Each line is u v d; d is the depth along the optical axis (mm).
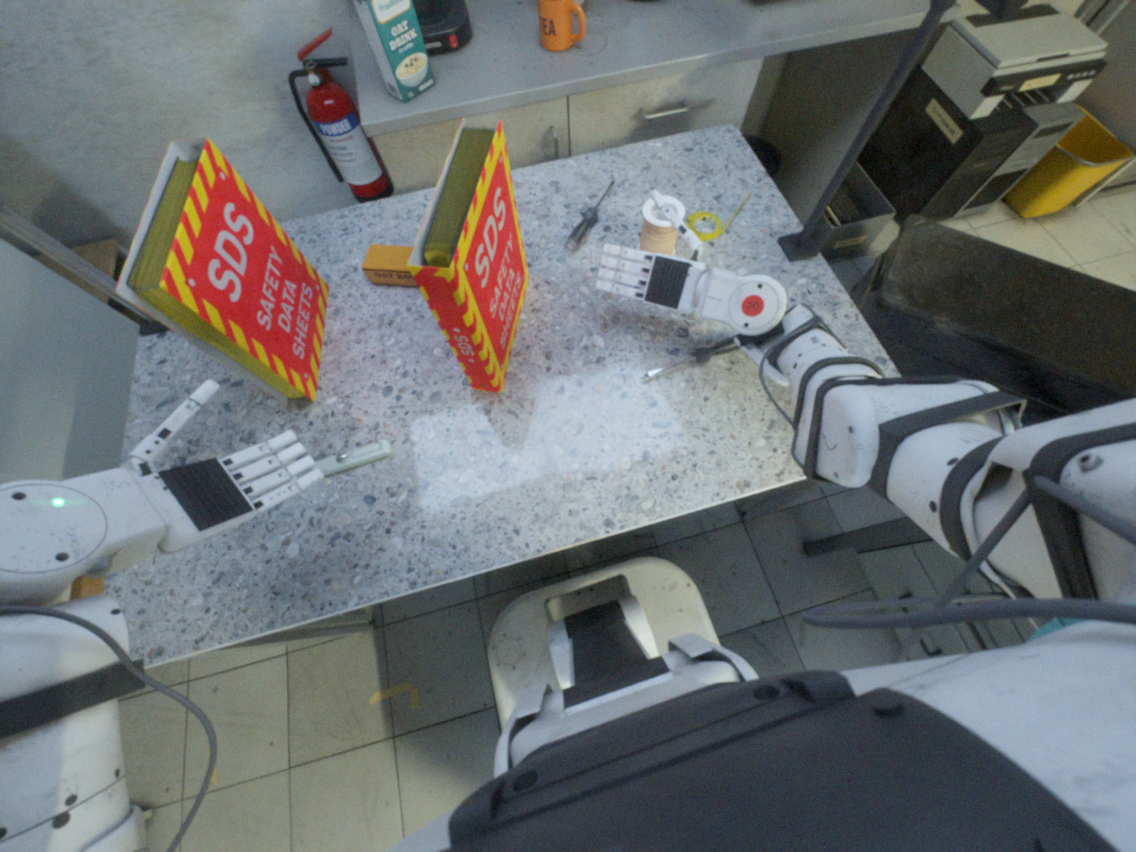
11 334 964
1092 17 1715
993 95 1464
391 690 1281
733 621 1324
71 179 1296
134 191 1373
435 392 770
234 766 1219
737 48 967
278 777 1206
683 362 759
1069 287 1346
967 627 916
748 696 118
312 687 1291
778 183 1775
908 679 113
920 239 1438
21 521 299
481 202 544
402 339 816
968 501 253
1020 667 98
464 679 1287
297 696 1283
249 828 1163
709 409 740
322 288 841
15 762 262
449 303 538
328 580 652
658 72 968
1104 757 72
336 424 752
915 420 338
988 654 110
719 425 728
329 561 662
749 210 915
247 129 1308
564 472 705
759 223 900
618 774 101
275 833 1157
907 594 1052
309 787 1195
